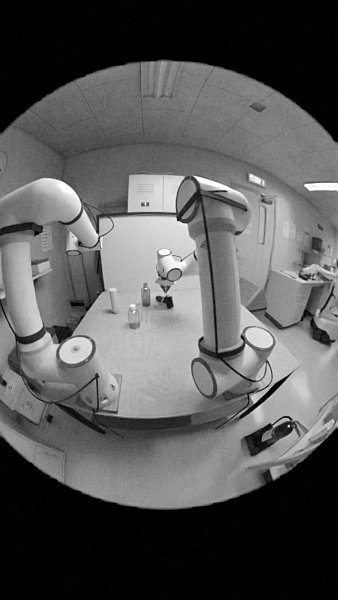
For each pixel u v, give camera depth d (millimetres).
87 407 275
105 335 641
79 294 1763
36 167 600
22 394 340
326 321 1027
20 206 136
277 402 642
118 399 326
